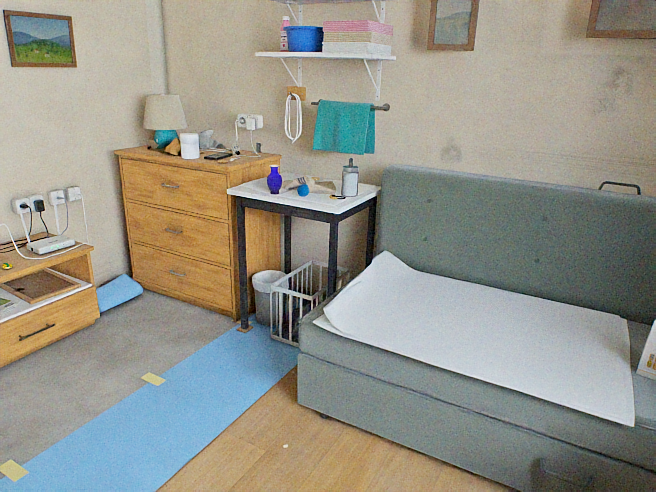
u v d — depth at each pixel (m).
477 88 2.181
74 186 2.652
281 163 2.828
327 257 2.865
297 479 1.608
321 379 1.802
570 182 2.106
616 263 1.829
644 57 1.844
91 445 1.725
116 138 2.835
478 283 2.126
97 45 2.609
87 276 2.426
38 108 2.400
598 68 1.930
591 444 1.360
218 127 2.979
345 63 2.454
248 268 2.610
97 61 2.628
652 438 1.272
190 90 3.002
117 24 2.687
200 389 2.054
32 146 2.412
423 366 1.562
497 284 2.085
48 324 2.221
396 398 1.657
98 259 2.892
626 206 1.759
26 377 2.087
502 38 2.070
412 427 1.660
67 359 2.228
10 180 2.351
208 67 2.882
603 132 1.988
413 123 2.374
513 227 1.981
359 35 1.981
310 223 2.853
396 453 1.732
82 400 1.959
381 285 2.003
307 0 2.216
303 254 2.946
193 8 2.810
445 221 2.117
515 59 2.069
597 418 1.333
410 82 2.321
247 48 2.711
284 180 2.438
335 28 2.029
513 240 1.996
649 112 1.889
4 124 2.273
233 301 2.566
